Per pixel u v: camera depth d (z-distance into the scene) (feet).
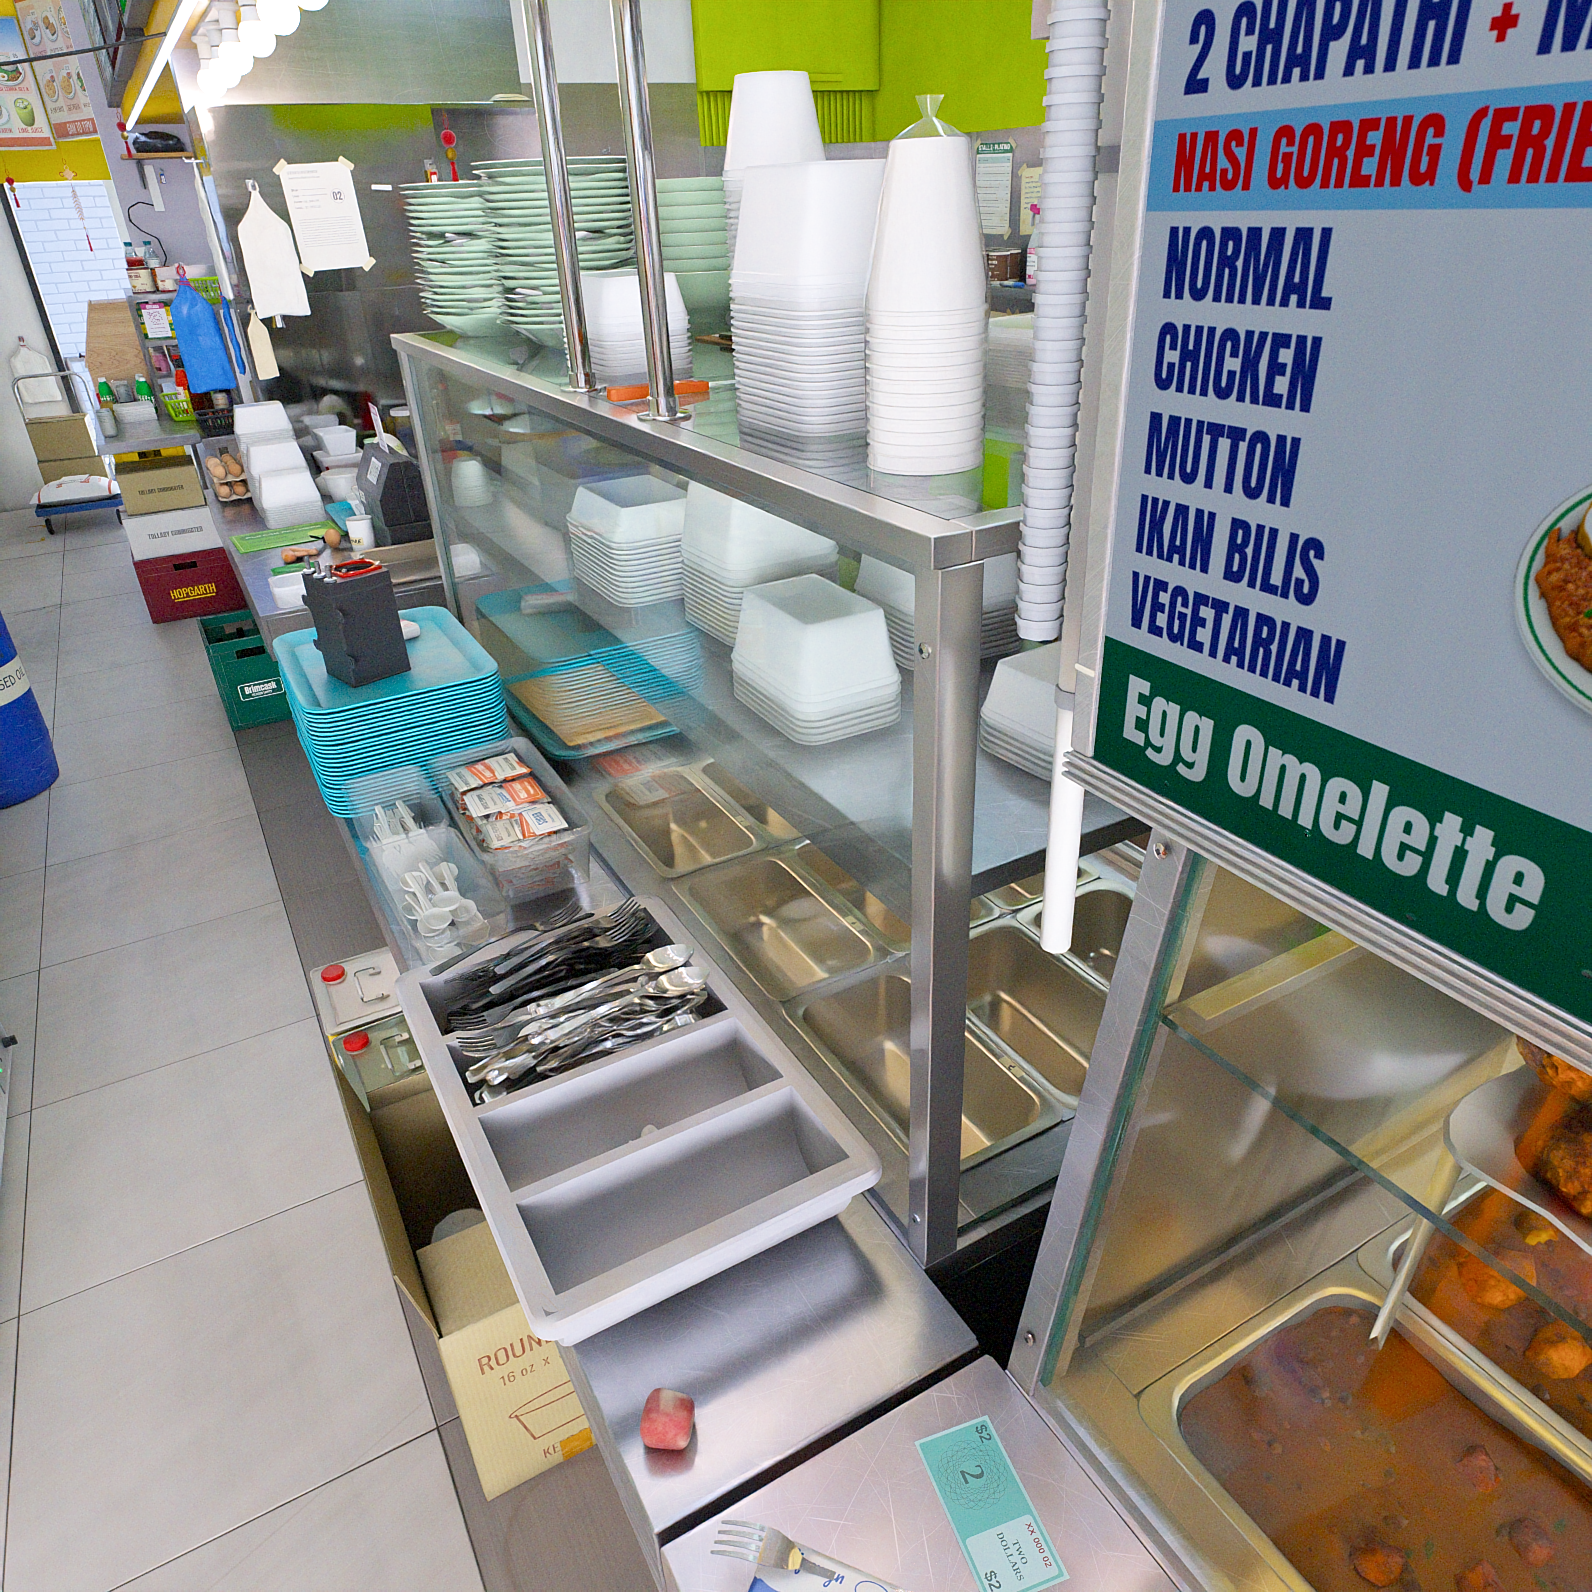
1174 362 1.645
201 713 14.381
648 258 3.350
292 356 13.011
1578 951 1.357
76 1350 6.346
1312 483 1.501
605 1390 3.022
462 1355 5.023
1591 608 1.241
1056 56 1.739
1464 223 1.248
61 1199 7.327
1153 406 1.701
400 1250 5.029
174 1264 6.841
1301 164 1.394
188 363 12.652
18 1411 6.033
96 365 19.872
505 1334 5.105
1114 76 1.813
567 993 3.930
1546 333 1.206
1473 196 1.233
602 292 4.376
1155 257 1.624
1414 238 1.300
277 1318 6.478
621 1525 5.393
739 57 13.975
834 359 3.147
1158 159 1.575
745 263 3.264
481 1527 5.411
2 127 21.902
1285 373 1.492
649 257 3.349
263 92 11.934
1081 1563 2.599
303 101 12.135
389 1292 6.604
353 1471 5.678
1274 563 1.587
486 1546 5.334
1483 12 1.176
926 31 13.943
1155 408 1.699
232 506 12.312
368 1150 5.534
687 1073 3.864
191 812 12.009
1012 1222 3.464
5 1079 8.035
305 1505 5.538
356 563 5.926
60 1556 5.369
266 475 11.325
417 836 5.361
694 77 13.990
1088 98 1.749
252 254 11.422
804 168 2.967
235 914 10.226
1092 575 1.899
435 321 13.609
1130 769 1.963
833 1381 3.019
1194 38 1.476
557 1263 3.303
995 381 3.890
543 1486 5.572
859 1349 3.099
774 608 3.576
